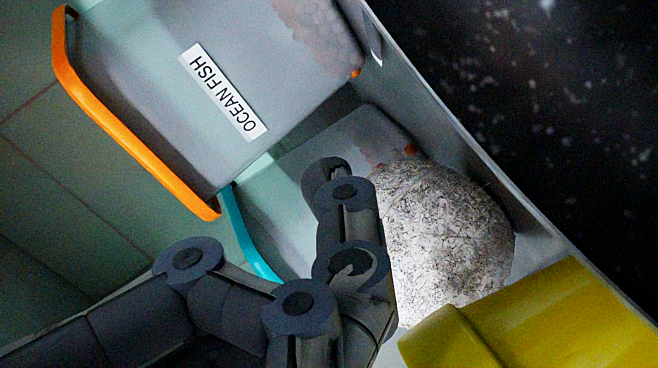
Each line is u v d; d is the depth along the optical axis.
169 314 0.130
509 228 0.361
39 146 0.555
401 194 0.342
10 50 0.506
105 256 0.639
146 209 0.629
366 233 0.157
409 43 0.129
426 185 0.343
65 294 0.612
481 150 0.124
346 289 0.134
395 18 0.129
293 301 0.120
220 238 0.682
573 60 0.119
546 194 0.117
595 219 0.111
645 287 0.102
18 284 0.551
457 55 0.127
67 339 0.122
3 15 0.491
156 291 0.130
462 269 0.334
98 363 0.123
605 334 0.232
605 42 0.114
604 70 0.116
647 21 0.108
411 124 0.453
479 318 0.253
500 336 0.241
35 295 0.563
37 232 0.596
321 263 0.144
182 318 0.132
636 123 0.112
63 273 0.630
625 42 0.112
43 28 0.507
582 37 0.117
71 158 0.572
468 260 0.334
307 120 0.619
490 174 0.332
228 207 0.515
